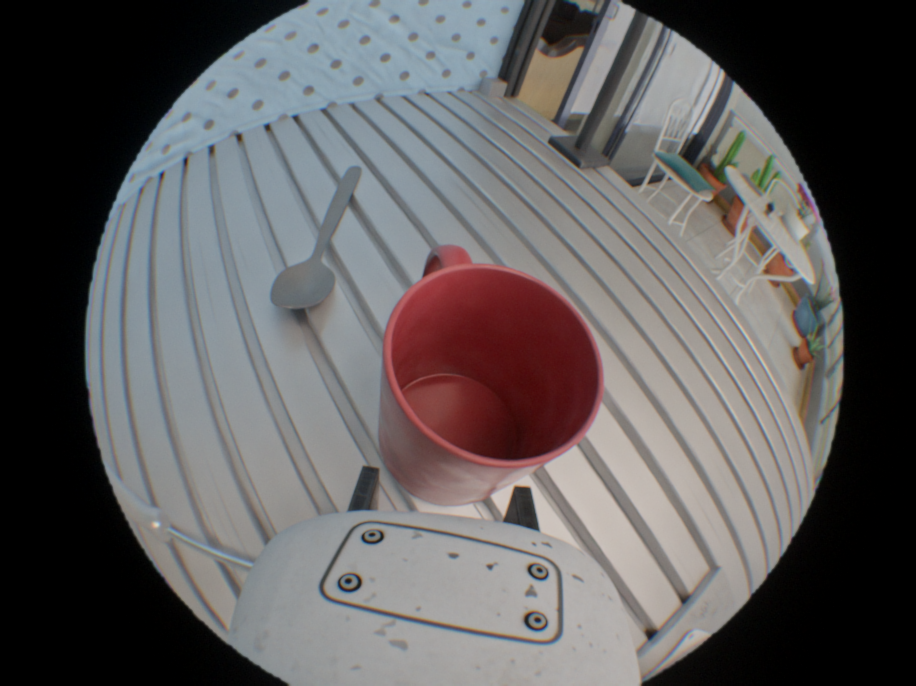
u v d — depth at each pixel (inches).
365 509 2.89
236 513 6.34
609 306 11.61
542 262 12.25
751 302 73.81
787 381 63.89
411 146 13.91
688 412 10.25
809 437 46.59
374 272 10.23
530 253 11.97
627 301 11.95
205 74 7.63
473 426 8.48
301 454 7.85
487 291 6.44
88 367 6.13
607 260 12.79
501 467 4.40
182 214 10.44
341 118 14.38
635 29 9.28
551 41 94.41
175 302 8.29
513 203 13.18
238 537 6.08
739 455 9.89
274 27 8.11
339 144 13.18
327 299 9.47
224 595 5.17
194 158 11.54
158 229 9.33
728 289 72.66
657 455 9.26
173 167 11.09
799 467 10.36
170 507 5.77
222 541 5.89
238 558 5.47
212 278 8.96
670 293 13.10
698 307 12.96
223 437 7.49
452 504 7.30
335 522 2.18
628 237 13.95
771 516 8.86
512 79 17.94
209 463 6.68
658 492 8.70
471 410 8.67
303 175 11.81
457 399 8.73
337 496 7.17
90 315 6.96
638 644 6.26
